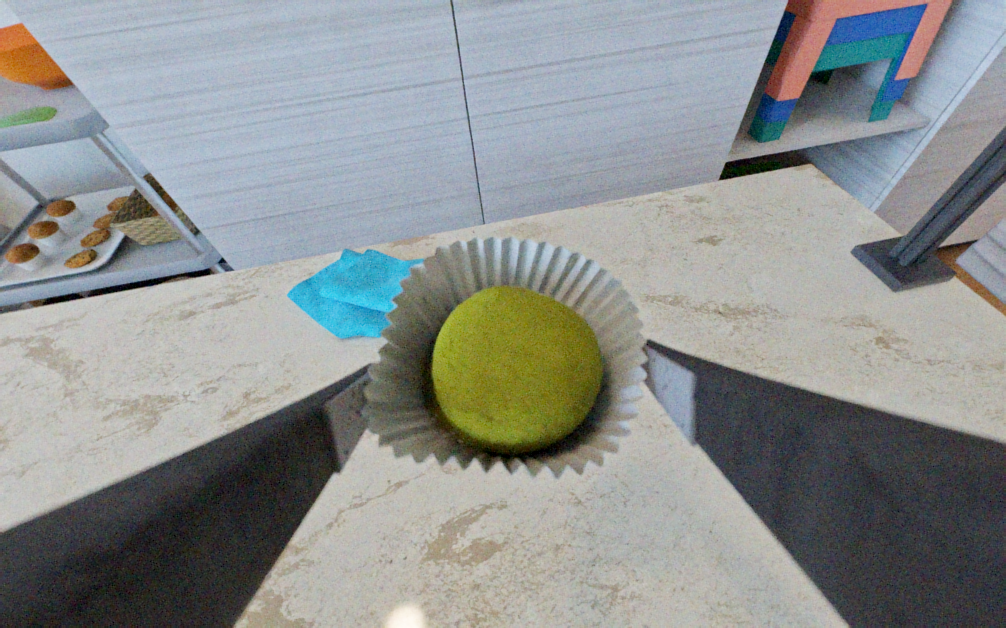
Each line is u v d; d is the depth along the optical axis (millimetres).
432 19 650
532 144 848
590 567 267
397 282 411
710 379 77
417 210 920
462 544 281
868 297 386
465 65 710
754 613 246
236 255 922
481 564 273
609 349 121
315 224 898
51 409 378
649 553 270
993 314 364
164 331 429
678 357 93
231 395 372
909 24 883
